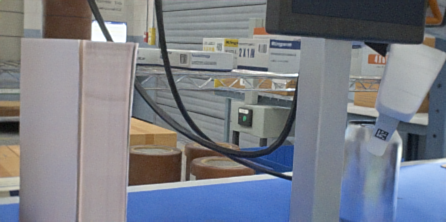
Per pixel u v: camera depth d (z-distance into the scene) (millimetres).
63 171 282
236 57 1431
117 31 7500
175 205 671
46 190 310
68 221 275
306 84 448
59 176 288
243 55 1347
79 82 263
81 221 266
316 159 440
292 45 1291
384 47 607
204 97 5997
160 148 1427
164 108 6812
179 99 623
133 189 744
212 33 5873
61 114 284
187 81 6320
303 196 453
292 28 383
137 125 3277
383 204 606
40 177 321
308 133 447
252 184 800
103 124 268
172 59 1187
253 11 5237
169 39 6734
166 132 3063
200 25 6088
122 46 268
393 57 525
